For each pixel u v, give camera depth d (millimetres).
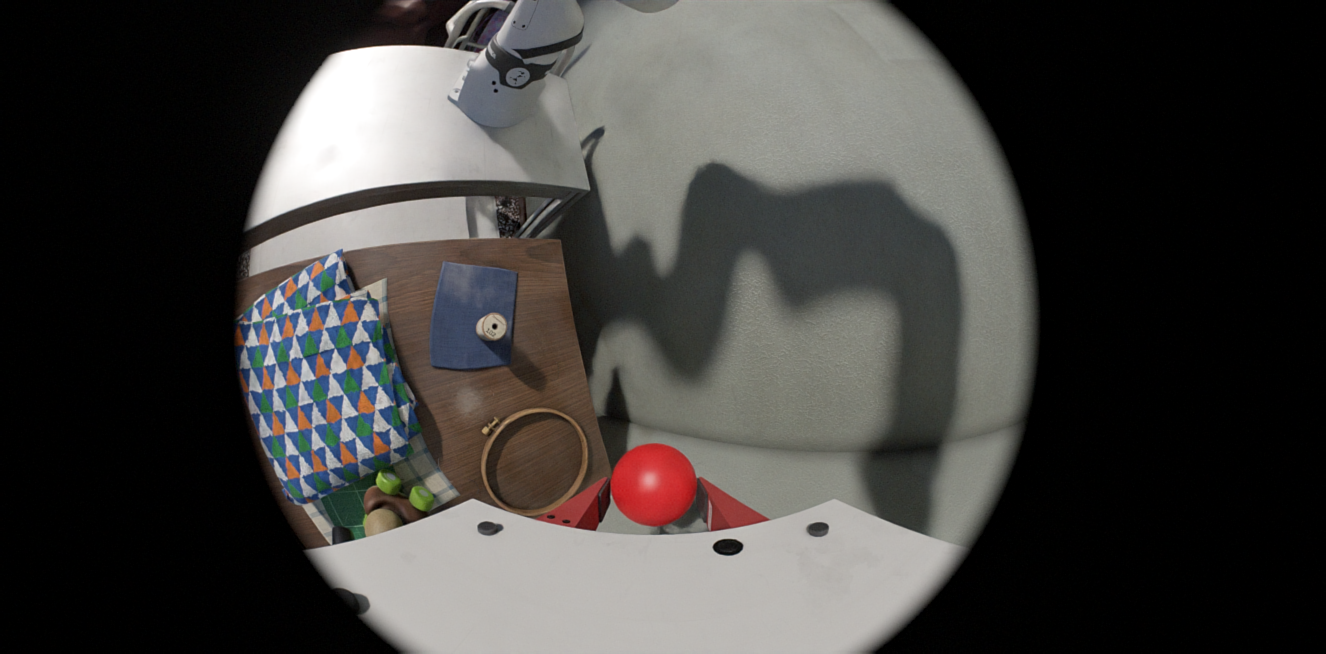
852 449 291
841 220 271
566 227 766
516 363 283
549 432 304
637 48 415
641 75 441
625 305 638
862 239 253
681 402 567
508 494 234
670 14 301
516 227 1001
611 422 739
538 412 297
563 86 377
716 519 87
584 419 355
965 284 111
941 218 128
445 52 140
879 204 214
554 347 331
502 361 266
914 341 205
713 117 368
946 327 152
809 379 355
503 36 119
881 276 240
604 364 746
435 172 204
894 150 157
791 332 371
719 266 446
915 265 189
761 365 419
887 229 215
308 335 64
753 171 354
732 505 87
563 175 382
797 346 366
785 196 329
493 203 786
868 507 161
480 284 252
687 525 285
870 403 270
